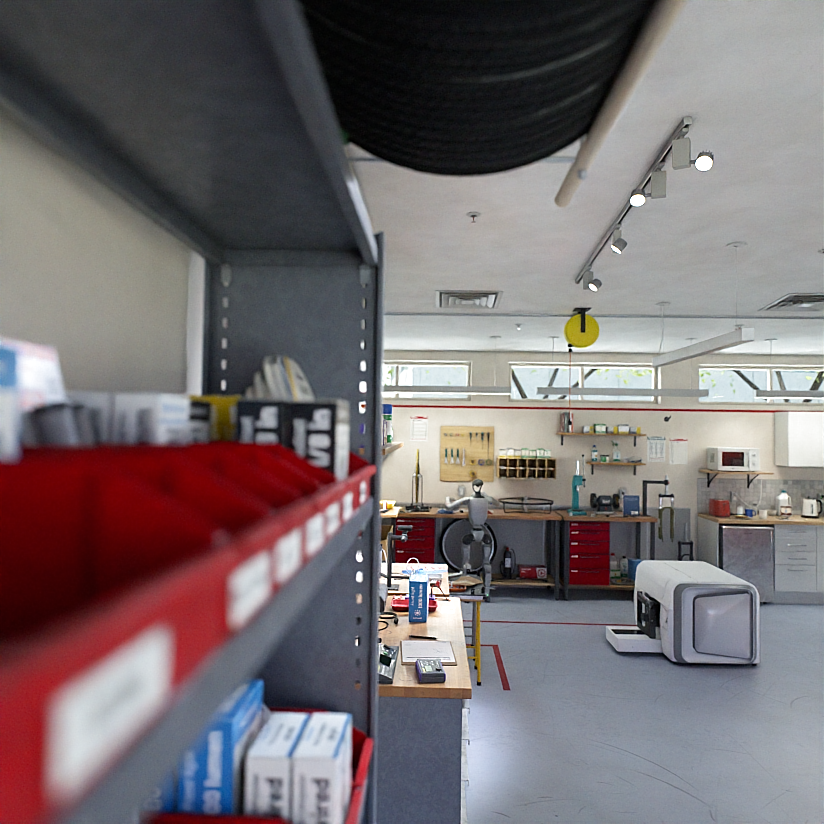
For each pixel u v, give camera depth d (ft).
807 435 25.712
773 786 11.981
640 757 12.973
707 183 12.101
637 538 26.631
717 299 19.359
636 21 2.812
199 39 1.905
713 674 17.510
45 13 1.796
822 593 24.888
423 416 27.346
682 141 10.139
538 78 2.846
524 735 13.832
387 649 9.472
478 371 27.325
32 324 2.549
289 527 1.623
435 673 8.567
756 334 23.535
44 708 0.671
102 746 0.784
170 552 1.235
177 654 1.017
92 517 1.233
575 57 2.827
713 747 13.434
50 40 1.922
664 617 18.709
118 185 2.787
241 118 2.390
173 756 0.978
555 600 24.913
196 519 1.253
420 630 10.777
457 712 8.393
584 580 24.908
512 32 2.495
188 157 2.745
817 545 24.747
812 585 24.704
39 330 2.594
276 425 2.738
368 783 4.026
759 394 24.166
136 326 3.426
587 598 25.288
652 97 9.491
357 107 3.320
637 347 26.039
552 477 26.856
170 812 2.864
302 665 4.066
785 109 9.724
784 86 9.176
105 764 0.800
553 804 11.291
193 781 2.863
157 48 1.954
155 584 0.910
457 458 27.068
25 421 2.062
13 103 2.097
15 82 2.105
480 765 12.566
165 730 0.947
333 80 3.201
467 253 15.952
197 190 3.129
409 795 8.380
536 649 19.290
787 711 15.240
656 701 15.691
